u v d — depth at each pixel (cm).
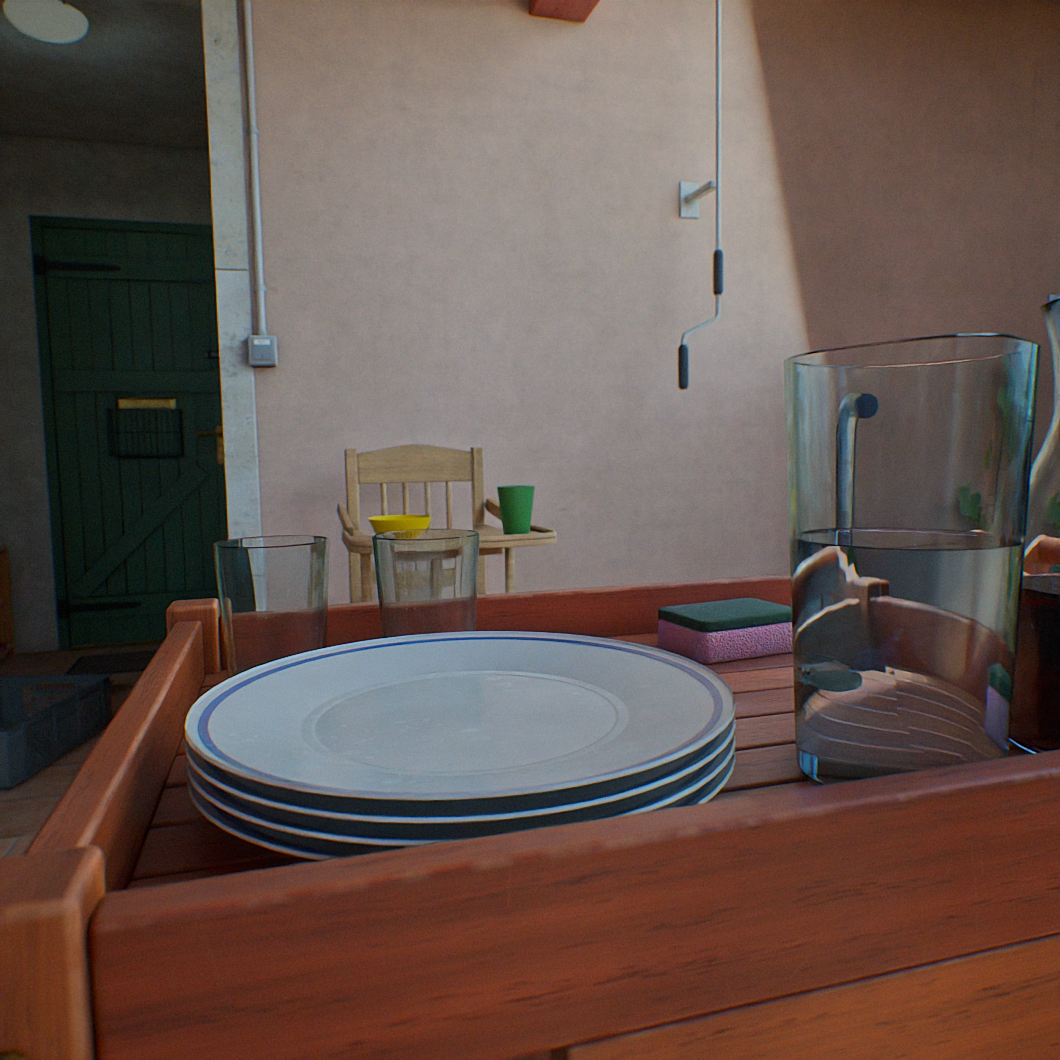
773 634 61.9
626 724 37.7
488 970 23.8
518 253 227.2
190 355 408.7
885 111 255.9
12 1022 19.8
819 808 26.7
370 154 214.2
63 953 20.0
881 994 27.9
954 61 261.5
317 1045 22.6
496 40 221.0
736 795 37.3
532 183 226.7
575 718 38.9
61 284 390.6
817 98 249.0
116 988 21.0
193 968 21.5
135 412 403.7
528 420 231.6
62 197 387.5
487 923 23.7
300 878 22.8
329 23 209.0
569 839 24.8
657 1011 25.5
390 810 29.2
